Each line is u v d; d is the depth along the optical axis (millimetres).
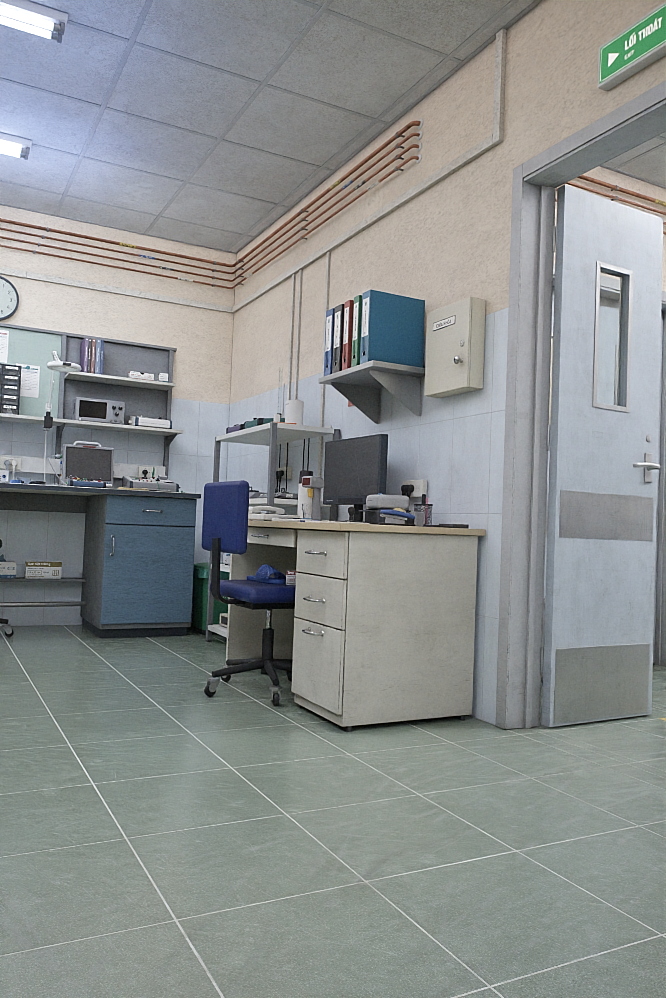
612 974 1300
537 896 1569
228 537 3182
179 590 4856
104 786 2112
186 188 4709
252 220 5167
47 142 4196
